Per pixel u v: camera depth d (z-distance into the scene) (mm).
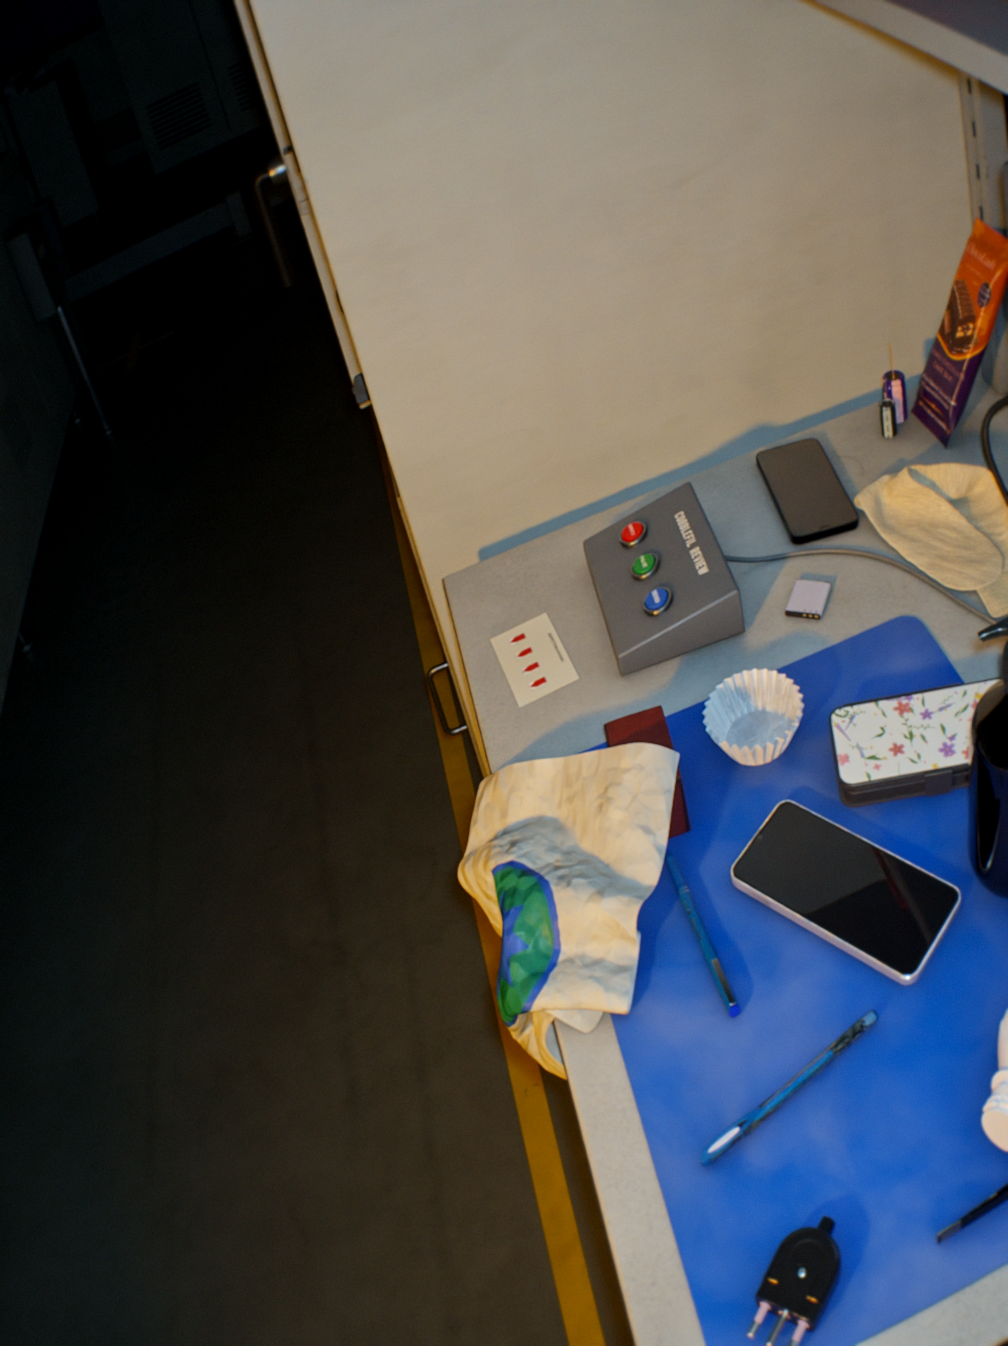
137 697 2964
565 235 1149
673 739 972
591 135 1101
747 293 1216
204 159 6705
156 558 3441
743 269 1201
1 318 3450
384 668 2733
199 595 3214
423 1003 2040
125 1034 2183
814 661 984
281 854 2406
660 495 1222
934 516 1059
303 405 3850
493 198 1117
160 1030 2166
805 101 1116
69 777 2816
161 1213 1875
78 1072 2146
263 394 4016
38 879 2582
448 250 1135
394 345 1175
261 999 2151
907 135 1151
